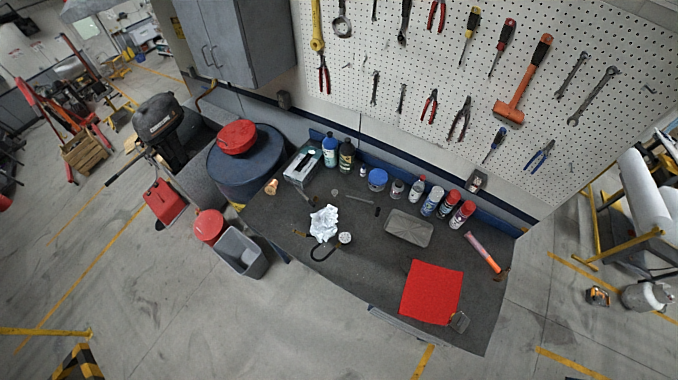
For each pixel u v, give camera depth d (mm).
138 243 1917
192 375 1280
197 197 1749
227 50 843
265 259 1753
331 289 1799
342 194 1267
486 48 591
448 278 992
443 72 748
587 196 2290
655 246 1226
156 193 1998
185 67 1799
